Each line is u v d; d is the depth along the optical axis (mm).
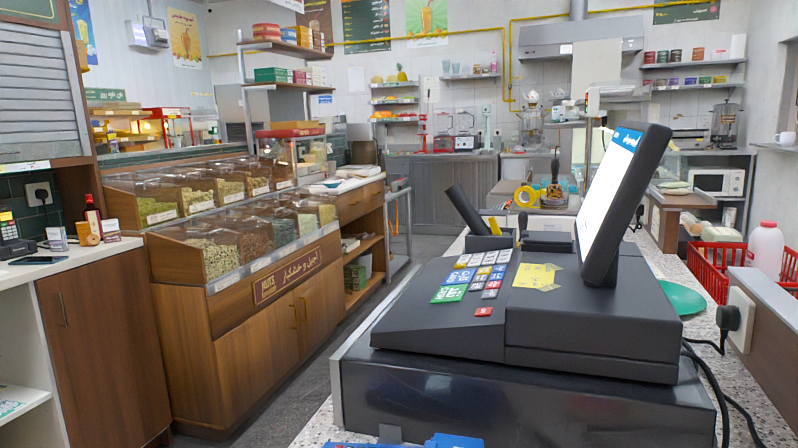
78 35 4658
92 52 4802
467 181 5040
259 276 2074
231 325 1903
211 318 1790
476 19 5213
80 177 1783
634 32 4357
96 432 1618
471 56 5310
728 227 1872
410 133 5731
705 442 479
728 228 1824
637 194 469
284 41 2976
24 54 1520
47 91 1590
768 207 3939
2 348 1526
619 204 477
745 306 718
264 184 2603
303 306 2440
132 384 1752
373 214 3640
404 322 612
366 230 3690
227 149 2765
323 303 2652
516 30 5109
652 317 502
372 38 5621
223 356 1859
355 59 5750
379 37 5592
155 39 2309
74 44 1665
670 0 4609
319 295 2604
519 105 5264
